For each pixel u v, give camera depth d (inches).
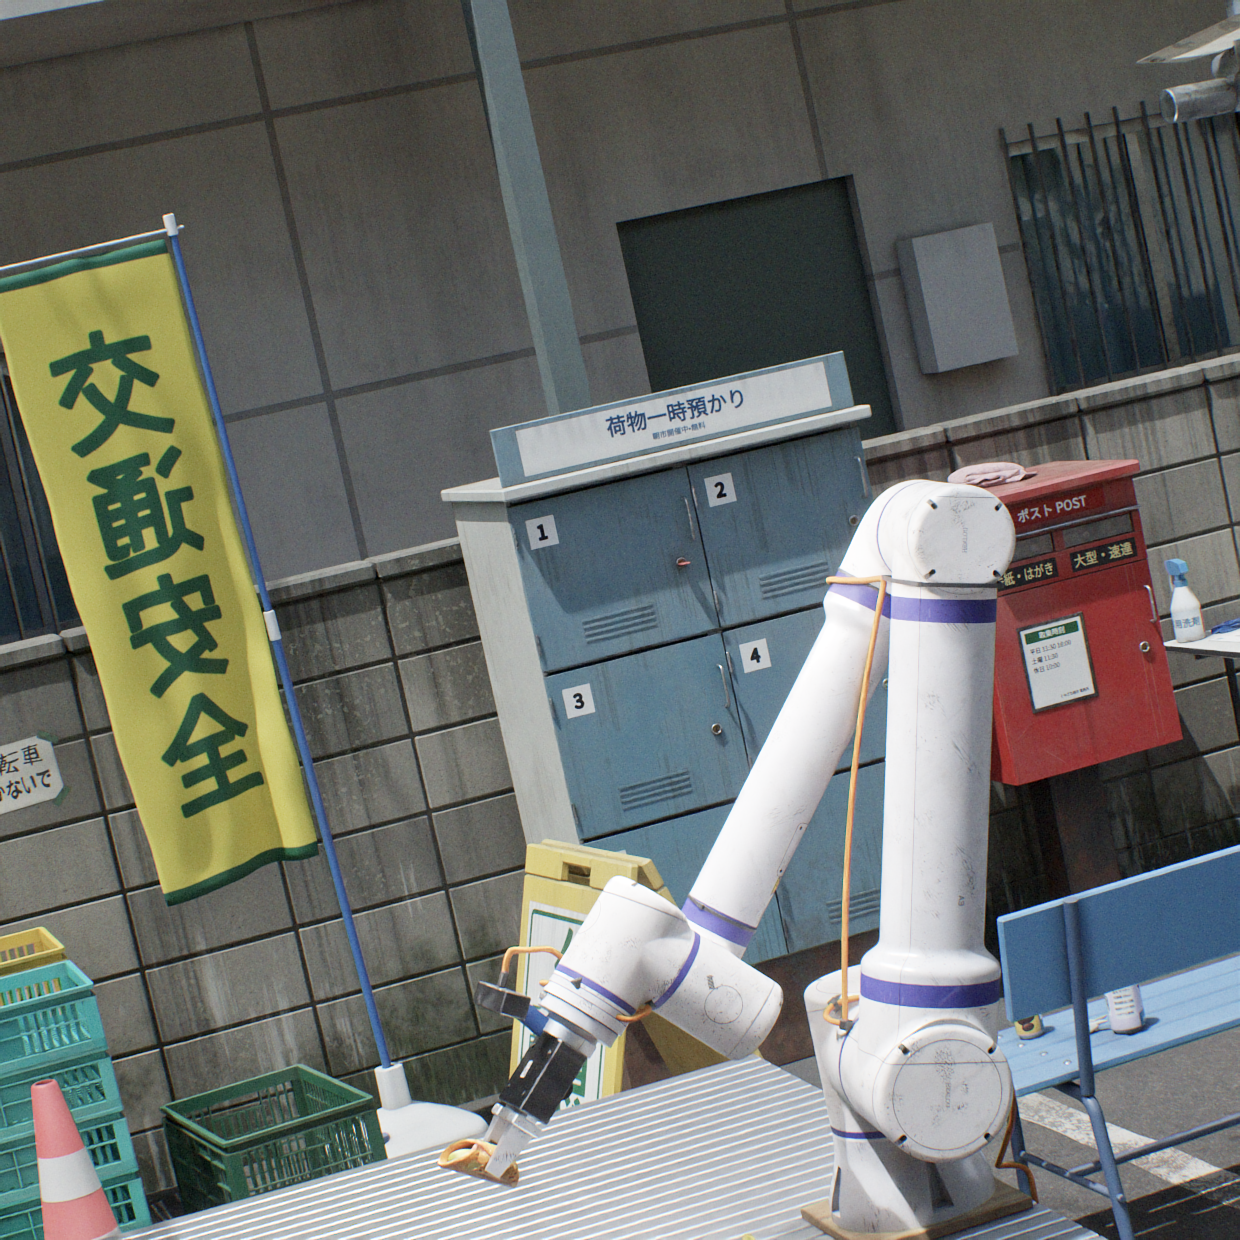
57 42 354.09
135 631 281.00
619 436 290.84
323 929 305.69
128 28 356.12
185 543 283.51
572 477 287.47
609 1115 174.05
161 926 300.51
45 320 277.12
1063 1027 227.16
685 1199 155.17
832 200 405.64
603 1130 171.19
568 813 292.24
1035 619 306.05
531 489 286.26
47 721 296.35
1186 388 334.26
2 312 275.22
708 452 291.62
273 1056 304.49
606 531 290.77
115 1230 232.91
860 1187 142.28
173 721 282.88
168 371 282.76
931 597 133.27
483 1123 291.42
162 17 352.71
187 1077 301.82
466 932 310.36
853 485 298.53
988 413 328.93
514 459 287.69
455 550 308.15
